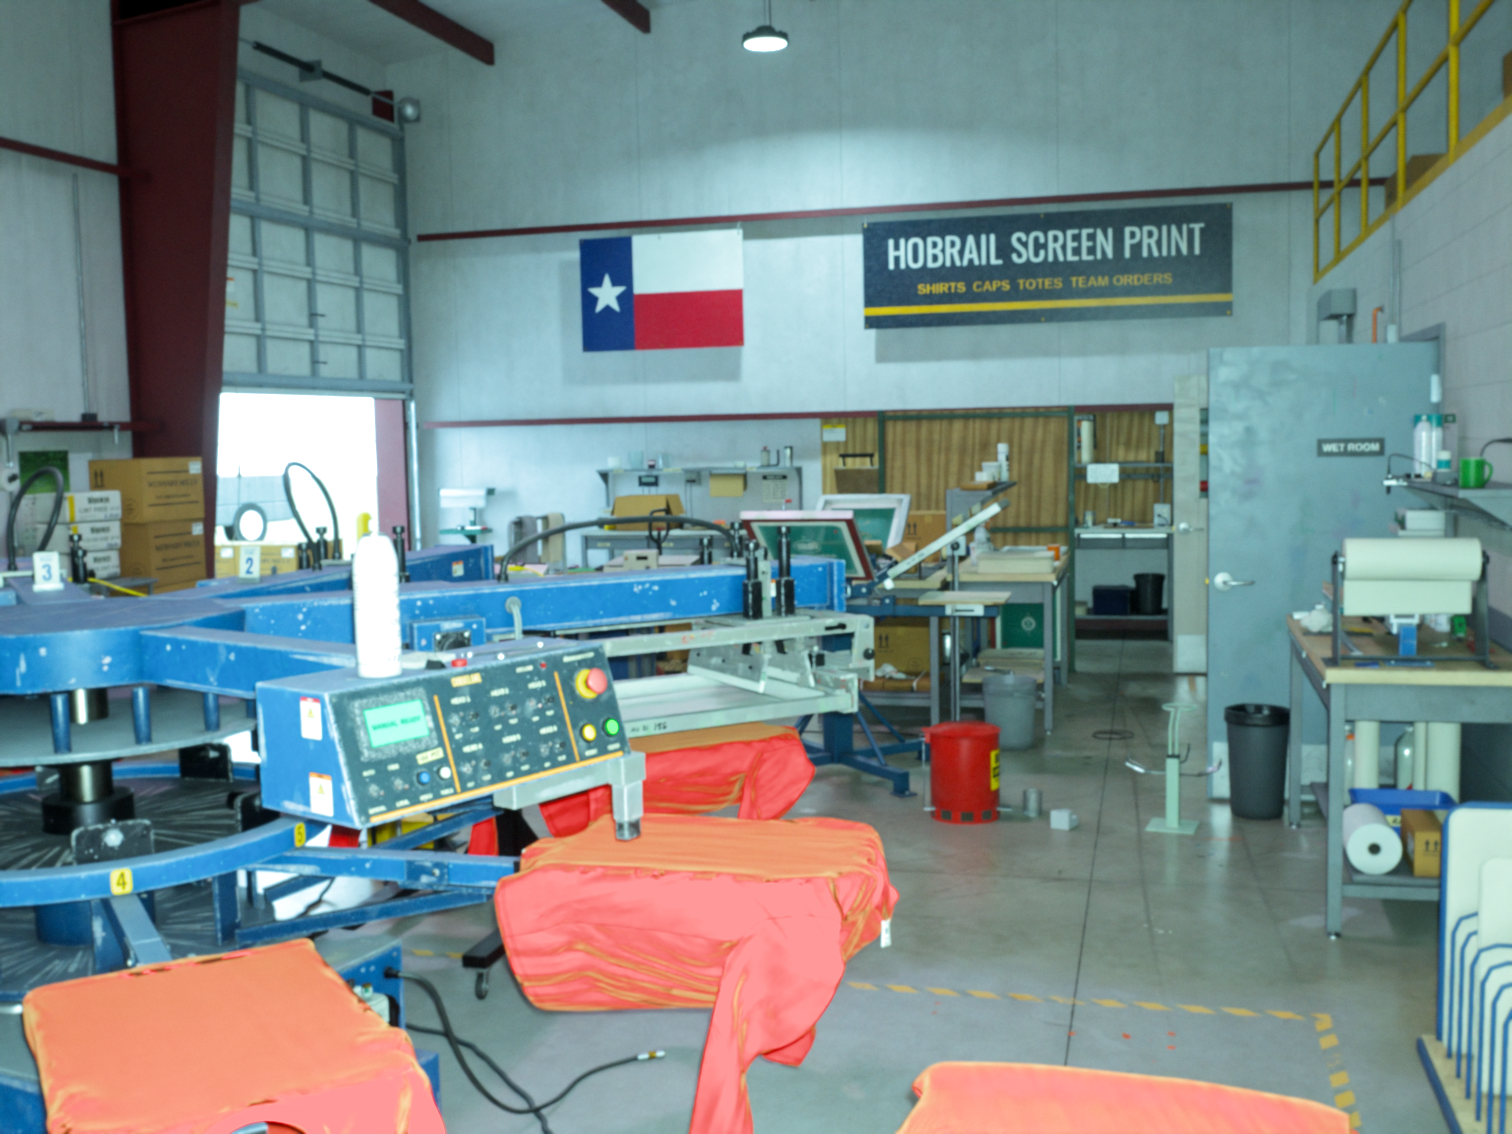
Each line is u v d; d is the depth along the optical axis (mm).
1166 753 7772
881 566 7310
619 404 13518
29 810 3417
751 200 13037
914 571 8453
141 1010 2110
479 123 13615
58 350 9656
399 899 3104
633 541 12830
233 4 9977
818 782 7312
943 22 12479
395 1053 1945
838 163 12813
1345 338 9195
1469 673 4711
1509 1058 3311
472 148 13655
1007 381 12618
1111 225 12089
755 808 3866
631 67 13202
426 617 3567
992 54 12401
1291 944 4864
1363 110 8921
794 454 13147
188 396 10311
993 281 12371
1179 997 4438
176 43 10088
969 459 10511
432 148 13756
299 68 12028
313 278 12156
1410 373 6400
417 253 13889
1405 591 4974
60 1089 1847
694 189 13158
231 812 3367
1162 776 7263
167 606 3360
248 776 3699
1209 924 5084
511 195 13600
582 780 2531
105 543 9263
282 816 3322
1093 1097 1931
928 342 12758
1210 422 6617
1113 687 9787
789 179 12934
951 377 12736
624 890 2727
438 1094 3622
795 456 13147
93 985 2211
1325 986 4490
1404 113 7598
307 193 12076
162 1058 1941
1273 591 6619
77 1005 2132
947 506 8361
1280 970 4634
